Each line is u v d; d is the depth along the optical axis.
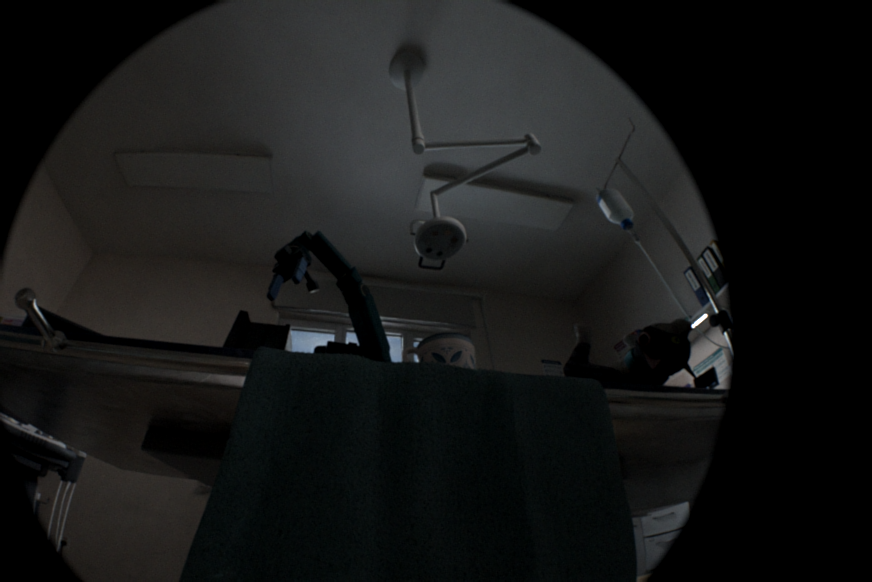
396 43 1.623
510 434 0.242
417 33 1.570
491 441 0.249
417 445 0.230
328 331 2.956
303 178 2.385
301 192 2.487
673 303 2.164
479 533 0.214
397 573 0.189
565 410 0.263
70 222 2.663
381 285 3.116
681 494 0.468
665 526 1.468
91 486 1.955
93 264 2.981
